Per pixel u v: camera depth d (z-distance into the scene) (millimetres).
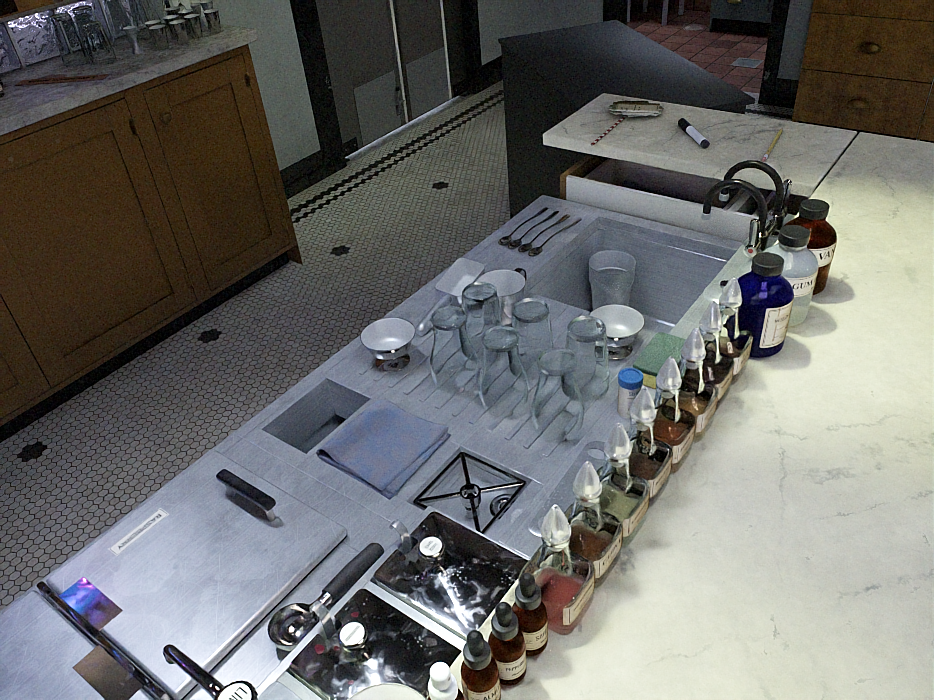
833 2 3377
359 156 4106
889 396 949
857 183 1401
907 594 732
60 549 2093
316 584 976
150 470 2311
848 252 1218
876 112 3510
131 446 2404
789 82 4069
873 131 3560
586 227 1660
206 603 944
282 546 1005
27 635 929
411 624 815
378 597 846
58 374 2484
